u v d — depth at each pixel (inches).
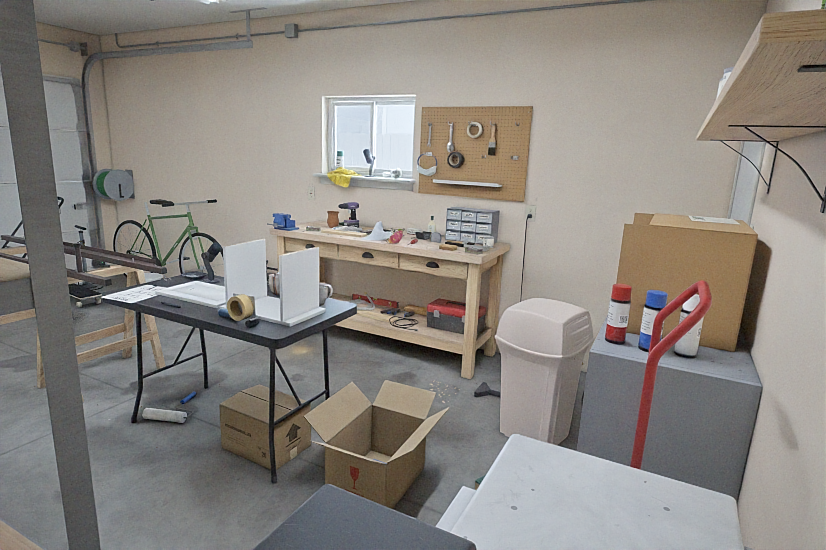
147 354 144.83
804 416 41.06
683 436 61.99
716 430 60.13
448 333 143.80
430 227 153.15
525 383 104.35
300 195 181.08
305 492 89.53
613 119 129.34
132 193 223.96
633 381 63.53
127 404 116.94
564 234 140.50
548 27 132.39
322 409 91.05
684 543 35.67
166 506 84.70
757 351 63.23
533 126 138.90
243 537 78.68
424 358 149.97
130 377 130.34
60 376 22.80
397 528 16.00
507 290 151.40
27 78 20.05
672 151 124.57
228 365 139.78
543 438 104.39
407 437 98.09
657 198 128.06
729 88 24.41
